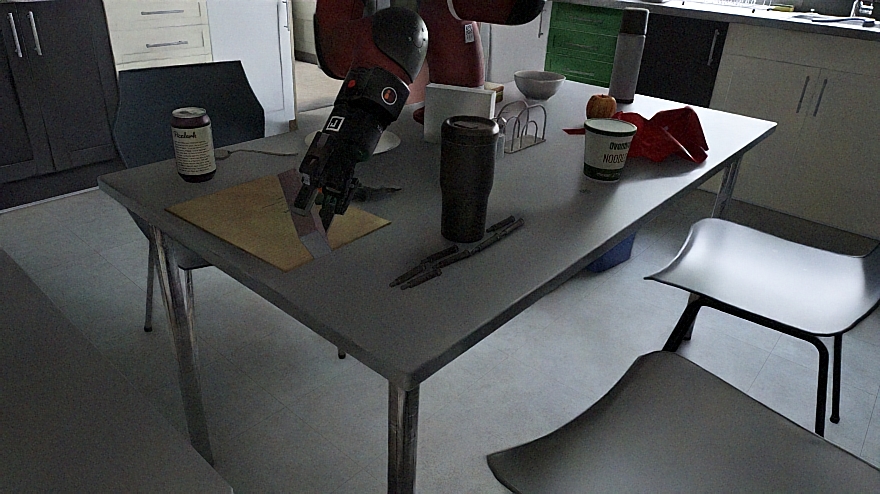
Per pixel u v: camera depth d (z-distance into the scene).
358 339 0.661
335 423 1.540
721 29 2.835
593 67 3.331
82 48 2.538
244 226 0.891
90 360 0.605
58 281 2.083
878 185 2.615
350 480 1.379
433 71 1.412
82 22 2.504
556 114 1.594
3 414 0.531
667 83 3.096
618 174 1.137
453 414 1.590
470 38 1.366
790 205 2.938
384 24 0.814
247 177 1.081
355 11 0.933
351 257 0.829
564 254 0.867
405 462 0.777
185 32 2.849
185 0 2.797
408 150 1.261
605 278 2.288
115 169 2.876
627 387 1.029
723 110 2.955
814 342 1.224
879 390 1.750
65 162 2.632
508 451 0.890
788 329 1.251
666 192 1.112
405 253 0.847
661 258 2.459
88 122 2.658
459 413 1.594
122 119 1.539
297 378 1.689
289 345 1.824
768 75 2.764
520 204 1.027
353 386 1.671
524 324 1.985
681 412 0.970
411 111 1.550
